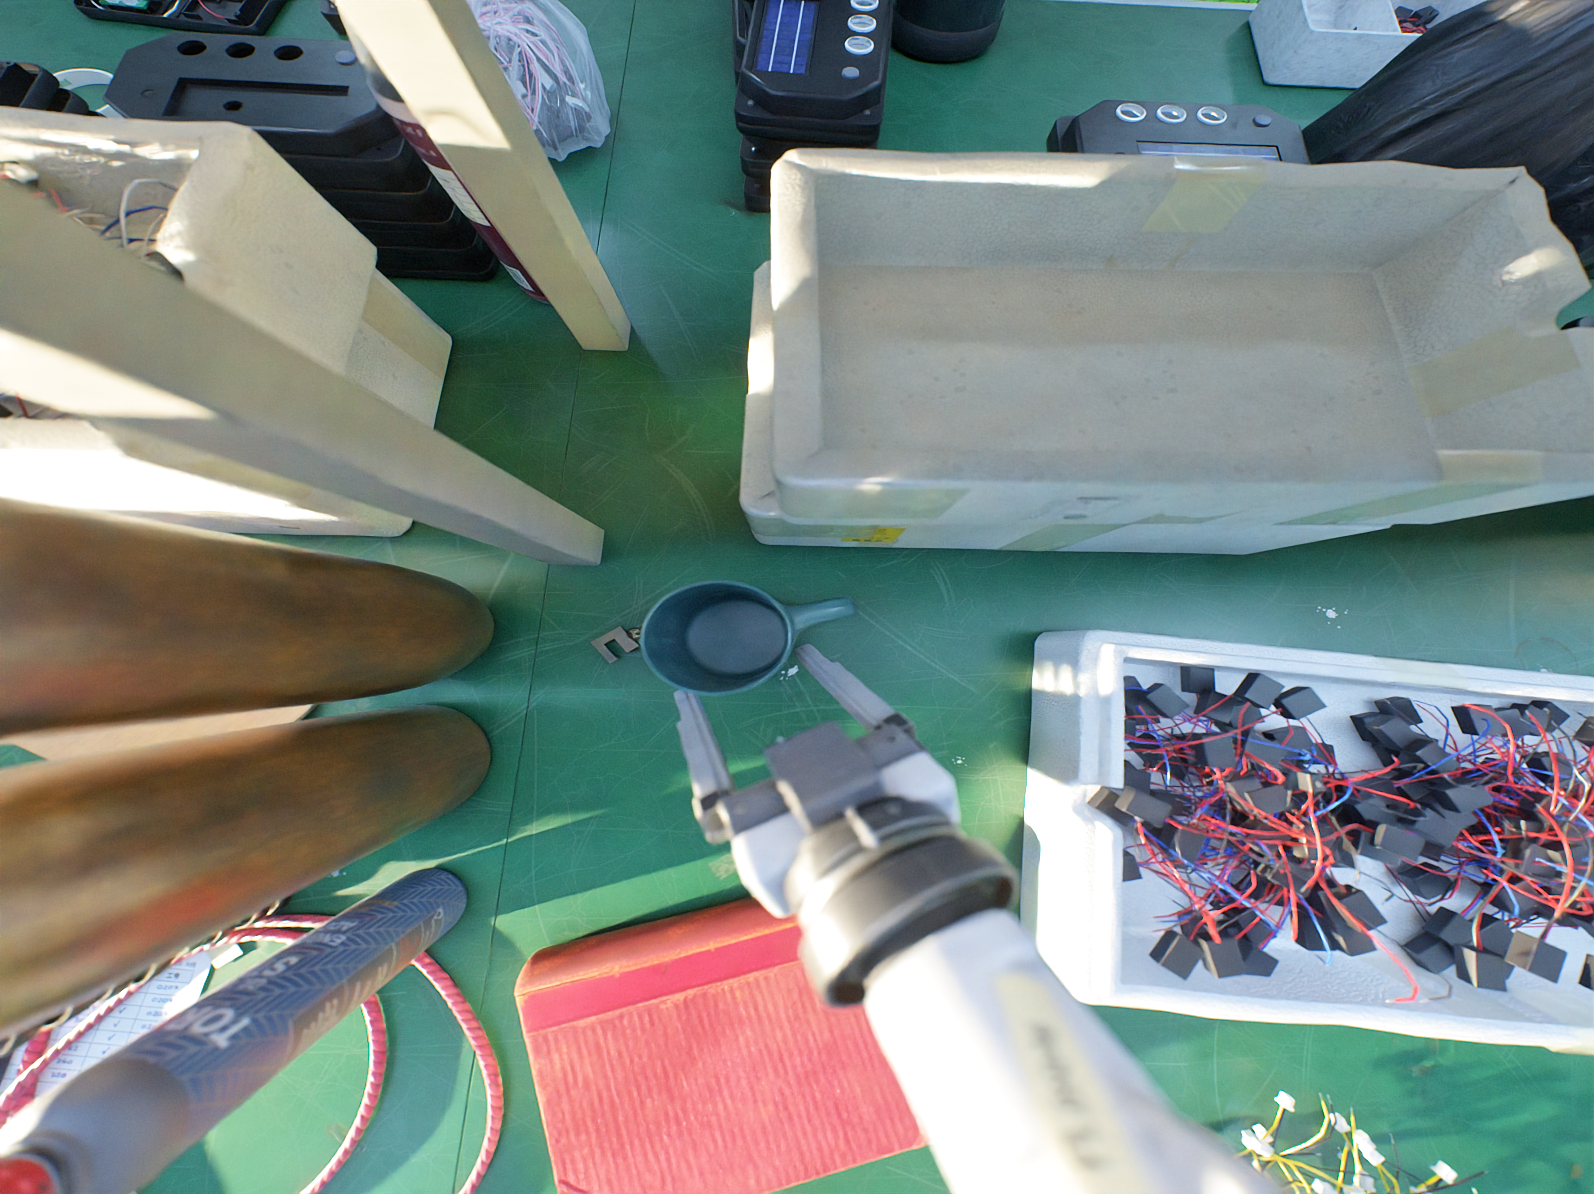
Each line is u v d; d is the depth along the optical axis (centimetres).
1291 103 46.7
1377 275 28.2
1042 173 22.6
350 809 20.5
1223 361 26.7
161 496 23.9
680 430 36.9
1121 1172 7.1
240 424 12.1
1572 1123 28.5
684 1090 24.6
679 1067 24.8
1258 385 26.4
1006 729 32.6
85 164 22.9
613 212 41.4
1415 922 28.8
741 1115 24.5
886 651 33.6
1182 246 26.7
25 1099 26.1
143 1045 16.5
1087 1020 9.9
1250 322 27.3
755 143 37.4
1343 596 35.5
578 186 41.9
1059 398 25.8
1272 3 46.4
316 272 25.2
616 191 41.9
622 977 25.7
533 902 29.5
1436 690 31.7
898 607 34.3
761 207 41.2
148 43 29.2
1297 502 22.2
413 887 27.2
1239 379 26.4
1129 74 47.0
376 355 31.0
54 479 21.4
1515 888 24.3
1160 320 27.2
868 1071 25.0
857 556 35.1
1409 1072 28.8
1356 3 47.0
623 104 44.2
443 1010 28.1
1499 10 27.3
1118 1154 7.3
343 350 26.8
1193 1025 29.0
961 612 34.3
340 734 22.6
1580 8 26.0
